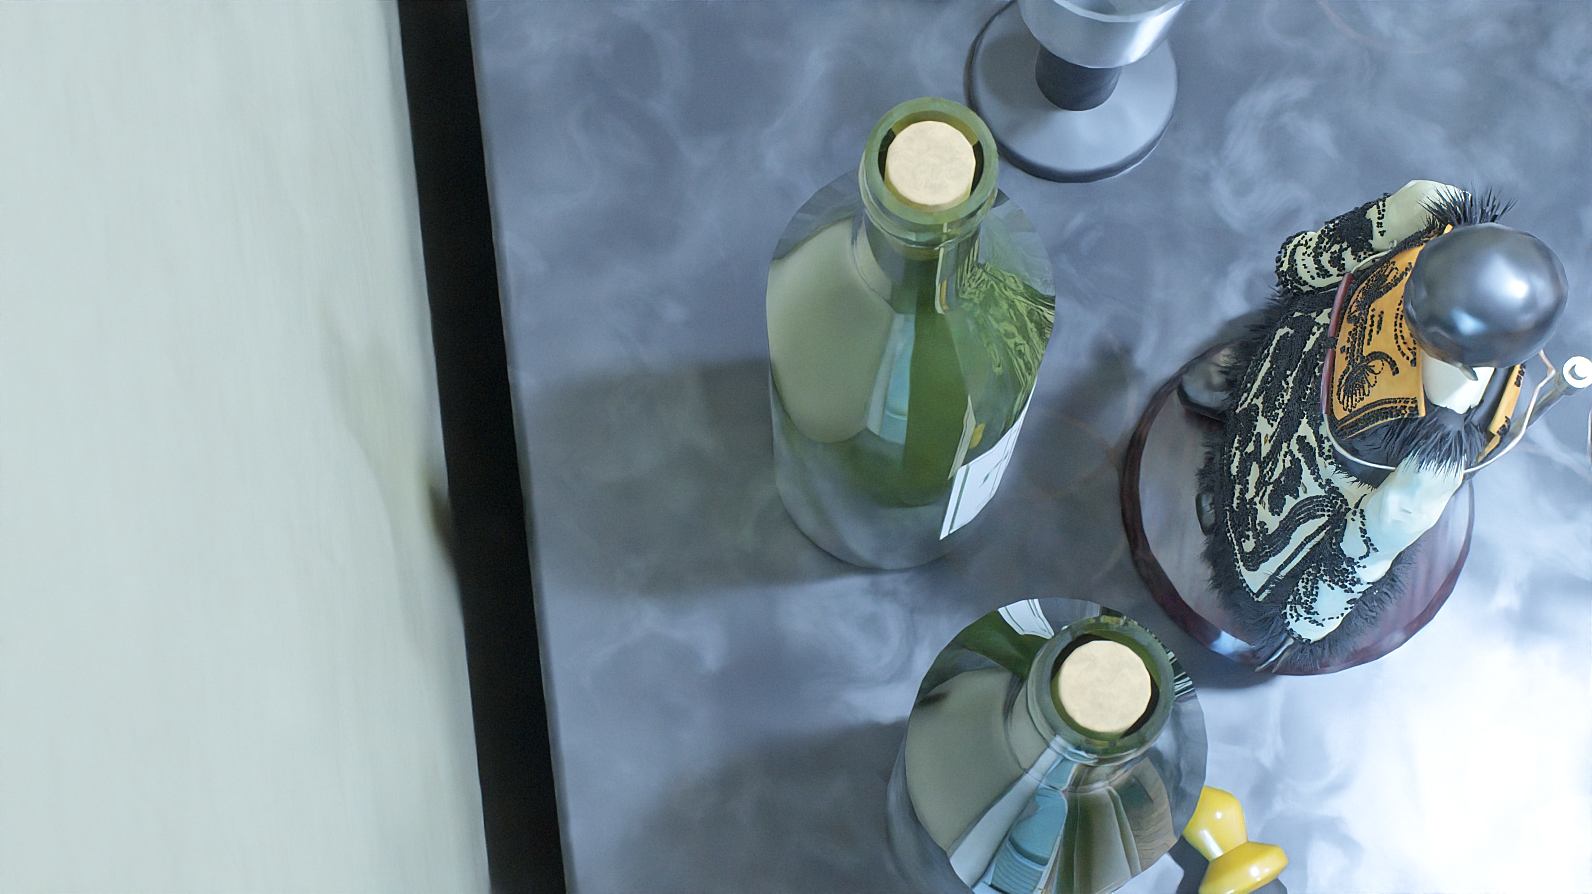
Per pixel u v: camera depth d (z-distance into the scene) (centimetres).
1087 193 92.1
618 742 88.0
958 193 60.7
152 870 42.7
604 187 92.1
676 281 91.4
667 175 92.2
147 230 48.8
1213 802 85.1
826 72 93.0
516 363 90.8
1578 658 88.6
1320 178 92.2
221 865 48.2
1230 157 92.3
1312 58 93.1
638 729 88.0
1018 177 92.2
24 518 37.7
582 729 88.0
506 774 105.3
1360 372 68.8
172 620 46.7
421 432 90.4
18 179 39.8
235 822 49.9
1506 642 88.7
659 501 89.7
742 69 93.0
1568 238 91.7
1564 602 89.0
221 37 59.8
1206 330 91.0
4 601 36.1
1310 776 87.7
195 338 52.1
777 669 88.5
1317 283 77.6
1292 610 76.1
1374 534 69.6
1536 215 91.9
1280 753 87.9
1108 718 58.1
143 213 48.7
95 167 45.2
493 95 92.8
